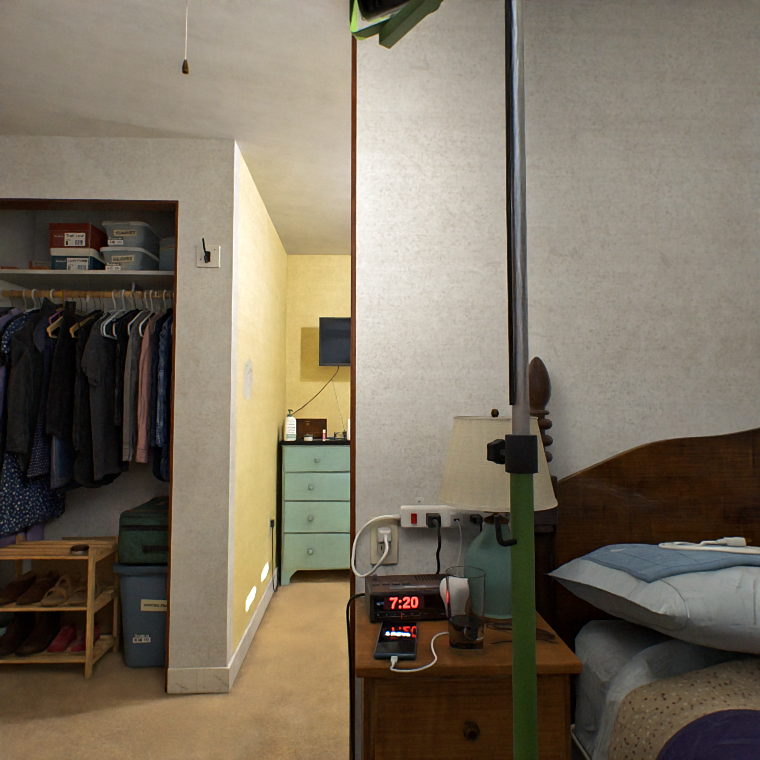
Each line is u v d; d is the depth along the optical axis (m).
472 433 1.162
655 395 1.430
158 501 2.636
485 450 1.138
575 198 1.452
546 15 1.478
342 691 2.114
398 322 1.416
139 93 1.912
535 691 0.689
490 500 1.110
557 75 1.470
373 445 1.395
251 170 2.535
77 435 2.374
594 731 1.113
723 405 1.435
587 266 1.443
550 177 1.453
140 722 1.906
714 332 1.445
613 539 1.343
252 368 2.639
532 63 1.469
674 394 1.432
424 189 1.438
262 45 1.658
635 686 0.930
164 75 1.808
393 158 1.440
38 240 2.982
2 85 1.865
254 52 1.691
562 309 1.434
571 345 1.429
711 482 1.360
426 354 1.414
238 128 2.152
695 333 1.443
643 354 1.435
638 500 1.351
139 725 1.888
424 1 0.893
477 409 1.410
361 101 1.445
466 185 1.443
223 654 2.124
